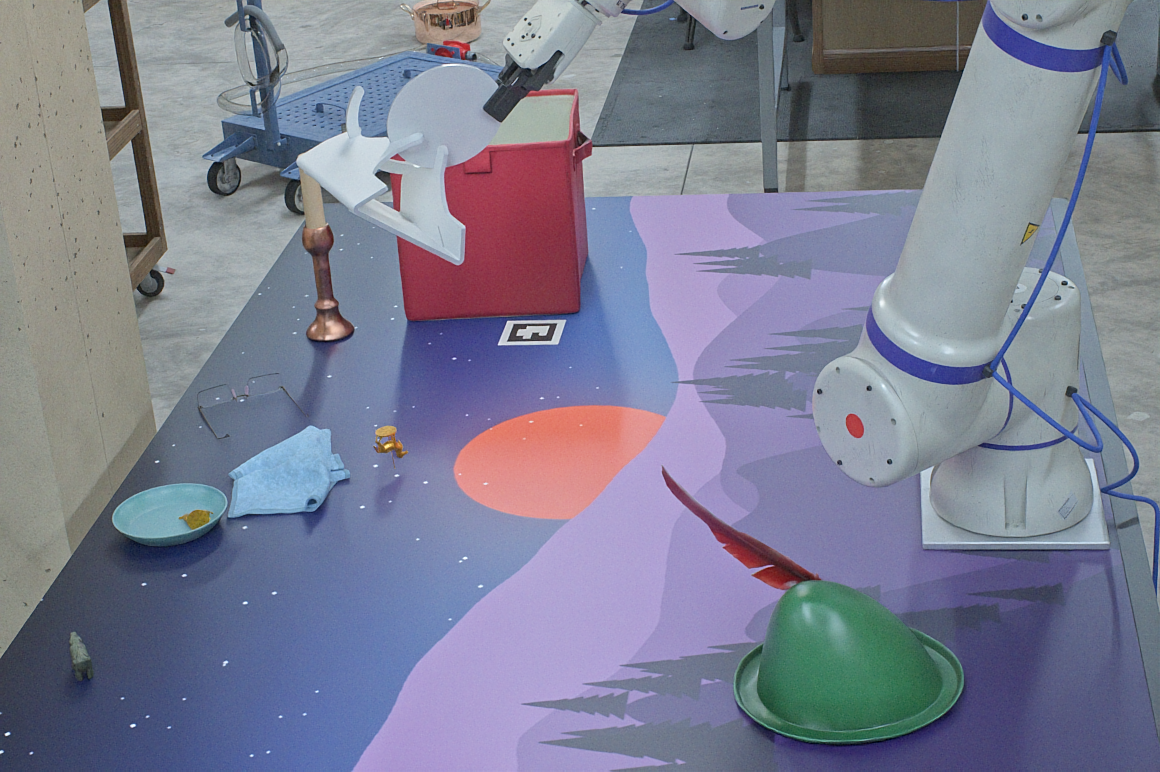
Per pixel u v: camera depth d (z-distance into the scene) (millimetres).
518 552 2617
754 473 2765
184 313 5439
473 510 2726
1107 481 2684
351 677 2383
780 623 2227
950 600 2444
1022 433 2505
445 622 2478
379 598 2539
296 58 7565
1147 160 5978
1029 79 2082
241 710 2337
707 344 3152
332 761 2236
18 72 2857
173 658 2447
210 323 5366
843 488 2710
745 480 2749
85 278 3086
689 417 2930
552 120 3433
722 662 2358
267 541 2689
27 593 3055
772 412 2926
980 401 2388
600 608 2482
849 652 2202
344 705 2332
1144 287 5158
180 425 3022
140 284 5536
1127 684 2263
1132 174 5883
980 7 6769
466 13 7524
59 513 2990
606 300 3334
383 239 3652
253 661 2429
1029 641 2353
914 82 6764
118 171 6535
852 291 3297
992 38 2091
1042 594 2441
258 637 2476
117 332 3211
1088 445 2349
